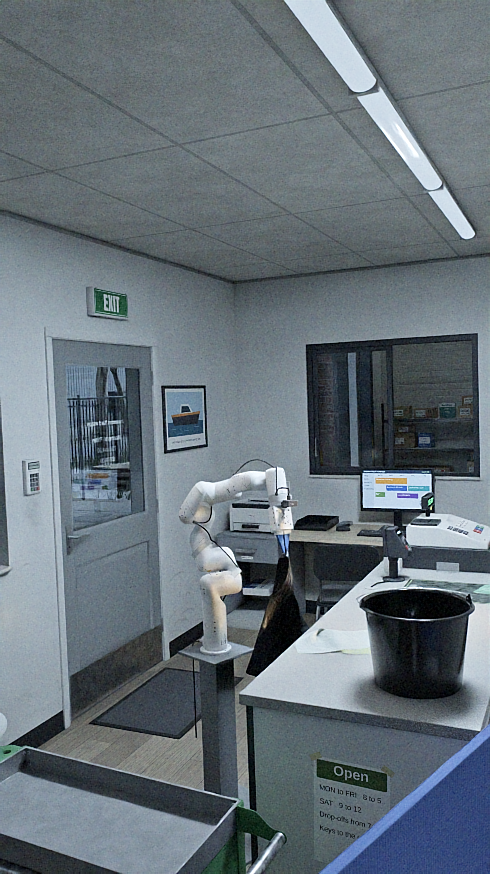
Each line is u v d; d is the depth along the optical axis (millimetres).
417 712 1874
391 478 5321
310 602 5813
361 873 949
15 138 2579
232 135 2624
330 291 5587
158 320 4843
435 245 4743
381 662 2005
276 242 4478
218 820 1763
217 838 1642
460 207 3731
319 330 5644
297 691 2034
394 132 2520
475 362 5191
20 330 3631
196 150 2769
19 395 3620
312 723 1968
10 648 3544
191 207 3590
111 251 4356
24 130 2507
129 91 2221
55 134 2554
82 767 1965
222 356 5722
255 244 4515
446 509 5321
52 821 1783
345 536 5134
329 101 2350
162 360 4885
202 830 1724
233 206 3599
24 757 2055
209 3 1742
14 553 3576
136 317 4599
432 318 5278
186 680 4502
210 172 3045
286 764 2009
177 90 2226
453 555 3311
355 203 3624
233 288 5920
